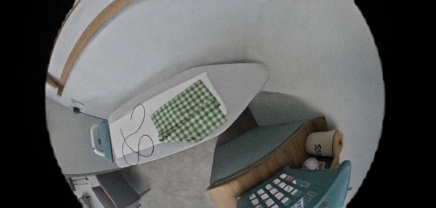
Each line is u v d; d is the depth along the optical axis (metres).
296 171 0.200
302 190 0.105
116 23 0.154
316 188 0.074
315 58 0.239
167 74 0.548
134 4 0.143
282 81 0.496
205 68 0.459
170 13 0.249
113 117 0.388
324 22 0.119
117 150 0.323
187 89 0.421
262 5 0.321
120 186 0.512
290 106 0.502
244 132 1.178
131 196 0.507
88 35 0.086
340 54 0.120
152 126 0.372
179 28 0.328
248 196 0.220
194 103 0.401
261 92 0.774
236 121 1.228
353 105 0.107
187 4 0.244
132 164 0.310
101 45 0.167
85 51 0.117
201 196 0.894
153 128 0.370
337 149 0.131
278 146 0.342
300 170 0.192
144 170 0.995
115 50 0.233
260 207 0.214
